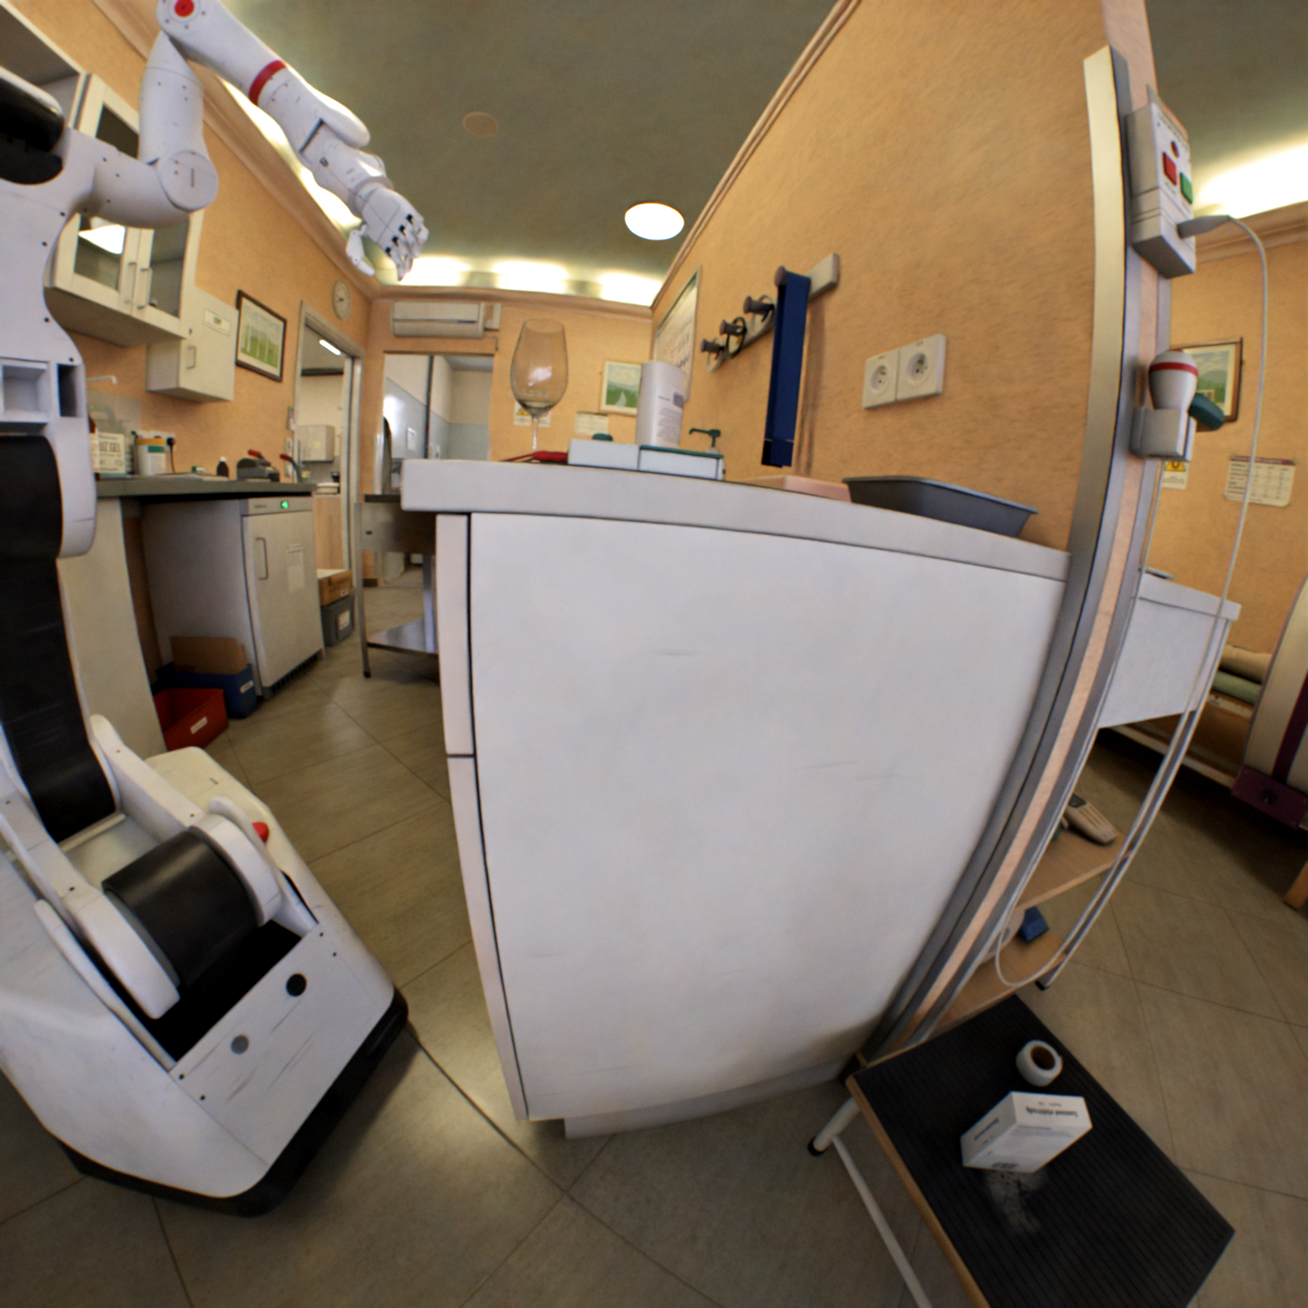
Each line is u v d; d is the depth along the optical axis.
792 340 0.770
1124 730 1.512
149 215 0.337
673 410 0.634
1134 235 0.238
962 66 0.330
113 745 0.460
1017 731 0.399
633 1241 0.363
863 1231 0.363
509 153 1.872
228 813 0.453
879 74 0.469
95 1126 0.208
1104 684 0.388
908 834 0.401
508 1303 0.275
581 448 0.302
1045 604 0.357
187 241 0.961
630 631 0.277
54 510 0.306
